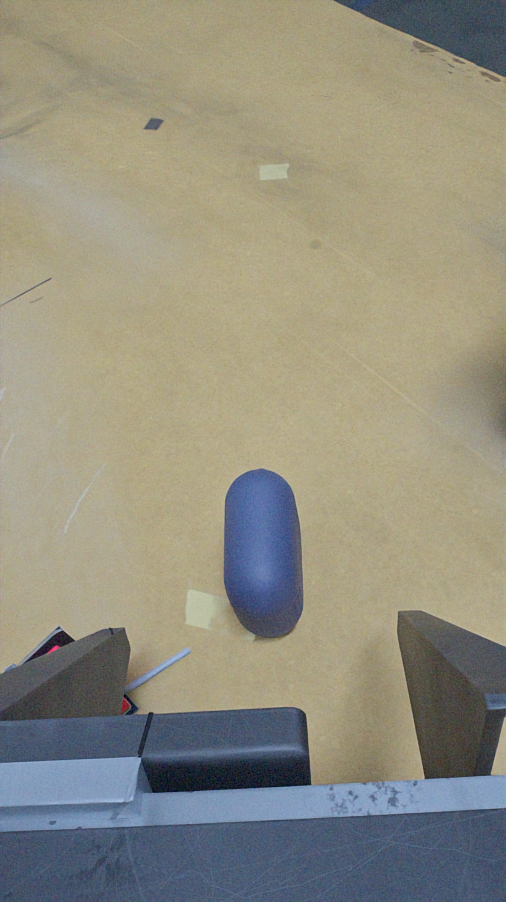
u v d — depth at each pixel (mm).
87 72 469
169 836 99
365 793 102
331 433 301
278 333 332
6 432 323
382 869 93
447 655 143
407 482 285
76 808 100
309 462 295
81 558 286
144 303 353
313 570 271
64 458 312
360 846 96
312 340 328
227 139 412
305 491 288
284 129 410
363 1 2098
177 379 326
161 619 268
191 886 94
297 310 338
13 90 469
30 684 141
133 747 105
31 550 290
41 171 420
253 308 342
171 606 270
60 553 288
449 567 264
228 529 234
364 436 298
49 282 370
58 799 100
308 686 249
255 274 354
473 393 302
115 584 278
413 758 233
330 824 99
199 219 380
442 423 296
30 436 320
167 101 440
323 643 256
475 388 303
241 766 106
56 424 322
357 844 96
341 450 296
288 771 107
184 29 481
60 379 335
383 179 378
